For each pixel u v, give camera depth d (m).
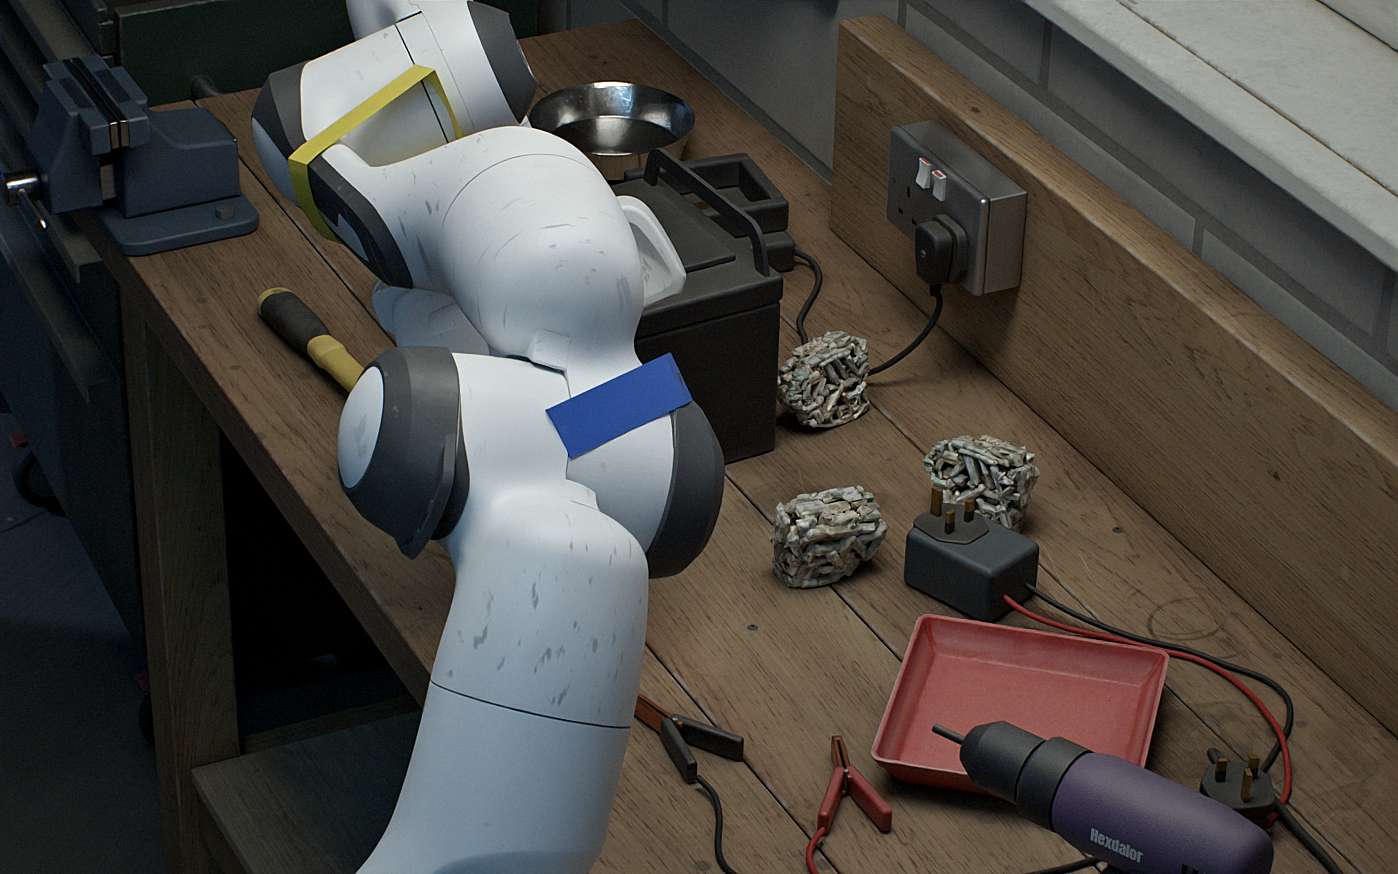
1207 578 2.477
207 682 3.310
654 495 1.837
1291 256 2.388
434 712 1.760
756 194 2.892
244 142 3.056
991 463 2.495
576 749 1.742
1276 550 2.397
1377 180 2.268
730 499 2.554
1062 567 2.485
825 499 2.438
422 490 1.784
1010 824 2.216
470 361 1.826
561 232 1.845
